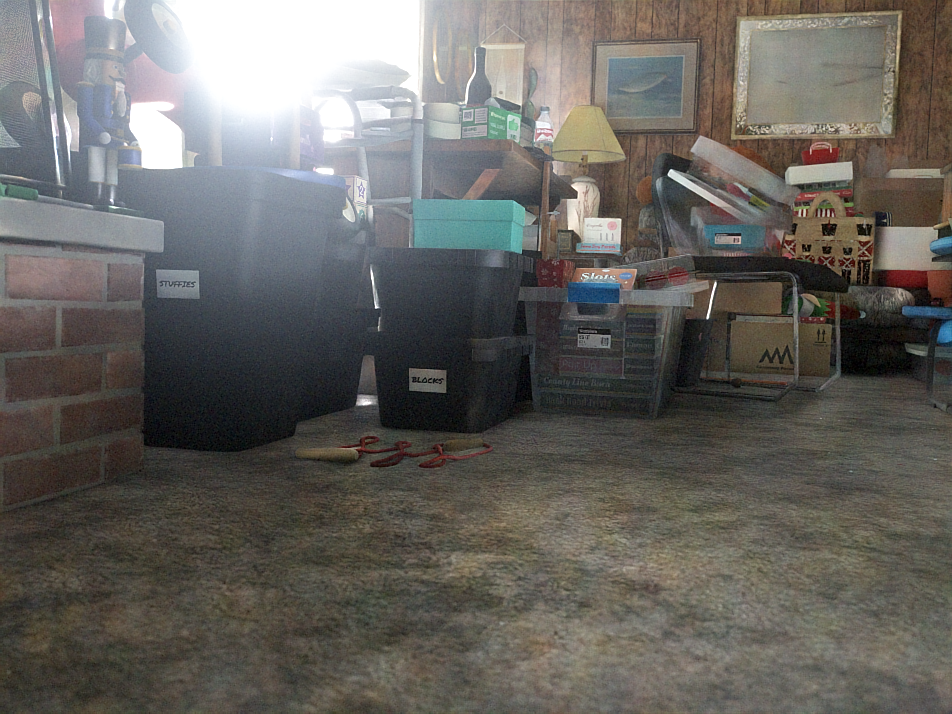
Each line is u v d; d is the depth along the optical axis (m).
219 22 2.910
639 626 0.846
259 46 2.834
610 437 2.040
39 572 0.945
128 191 1.622
